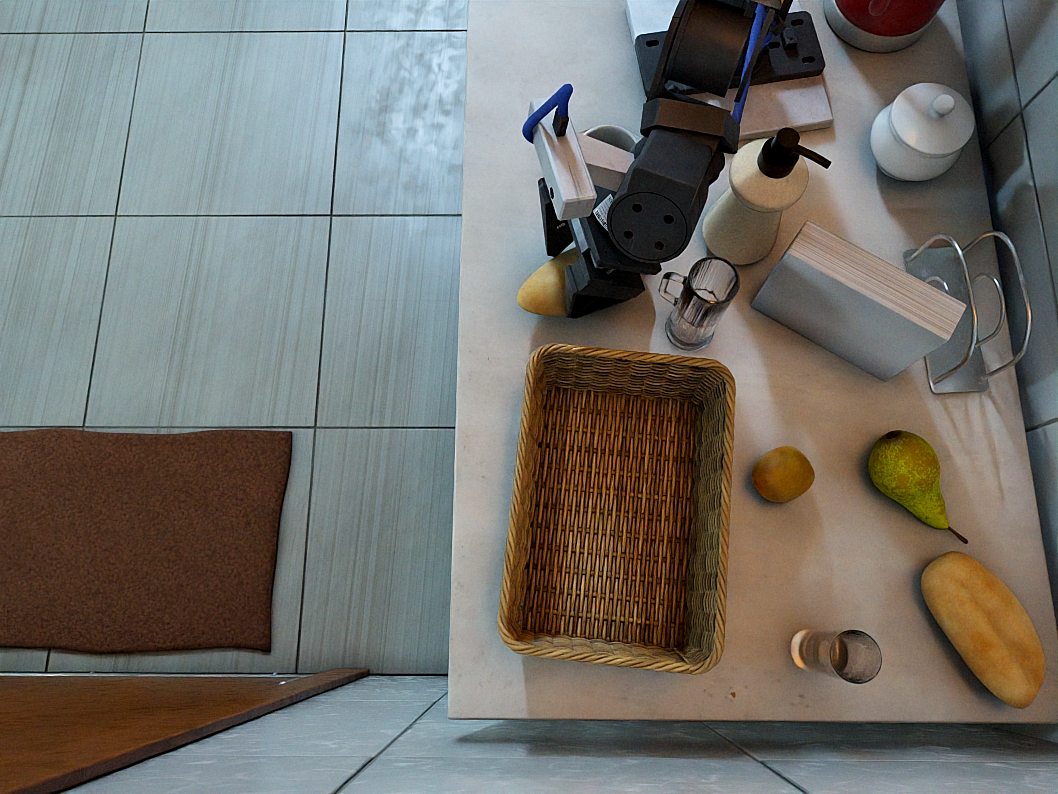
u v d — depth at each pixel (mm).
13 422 1548
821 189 822
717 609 628
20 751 654
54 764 531
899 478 693
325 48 1758
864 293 659
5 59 1764
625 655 633
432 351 1573
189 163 1689
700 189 557
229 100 1728
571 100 853
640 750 672
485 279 801
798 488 705
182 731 679
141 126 1714
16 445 1528
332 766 593
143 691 1131
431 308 1597
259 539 1472
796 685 698
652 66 835
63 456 1521
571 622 710
